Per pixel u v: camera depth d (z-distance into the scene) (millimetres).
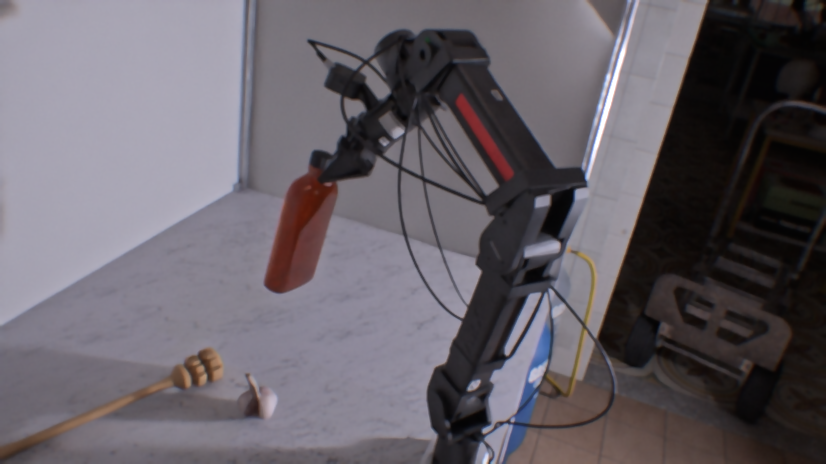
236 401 1013
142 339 1107
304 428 984
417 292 1363
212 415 980
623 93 2027
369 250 1490
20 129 1013
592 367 2554
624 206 2160
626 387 2473
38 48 1001
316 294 1303
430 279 1417
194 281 1281
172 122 1358
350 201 1595
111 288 1221
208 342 1126
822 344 2951
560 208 768
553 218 779
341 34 1442
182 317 1176
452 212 1512
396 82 864
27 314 1119
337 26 1439
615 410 2347
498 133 737
